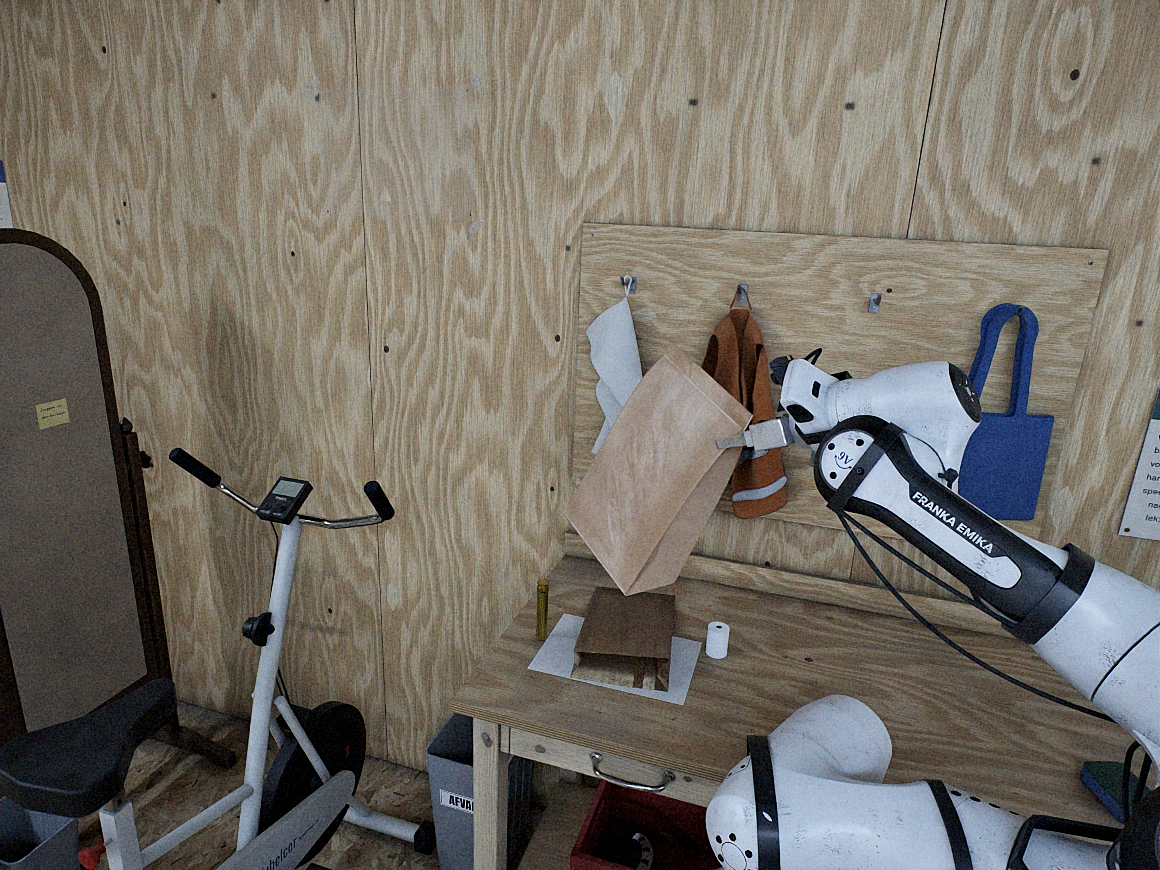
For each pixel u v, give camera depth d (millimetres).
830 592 1651
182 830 1409
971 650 1506
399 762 2240
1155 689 575
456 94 1629
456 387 1828
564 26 1520
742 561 1719
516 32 1553
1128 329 1359
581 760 1279
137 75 1869
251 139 1817
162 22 1806
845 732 753
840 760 722
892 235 1438
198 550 2260
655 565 1134
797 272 1499
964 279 1409
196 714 2425
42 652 1819
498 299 1730
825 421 849
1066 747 1239
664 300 1598
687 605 1629
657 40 1473
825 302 1498
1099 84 1275
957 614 1577
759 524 1681
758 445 920
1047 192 1341
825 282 1487
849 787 668
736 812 667
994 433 1406
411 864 1915
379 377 1890
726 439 975
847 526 741
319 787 1734
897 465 702
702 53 1454
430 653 2086
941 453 776
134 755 2239
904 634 1553
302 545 2124
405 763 2233
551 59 1546
